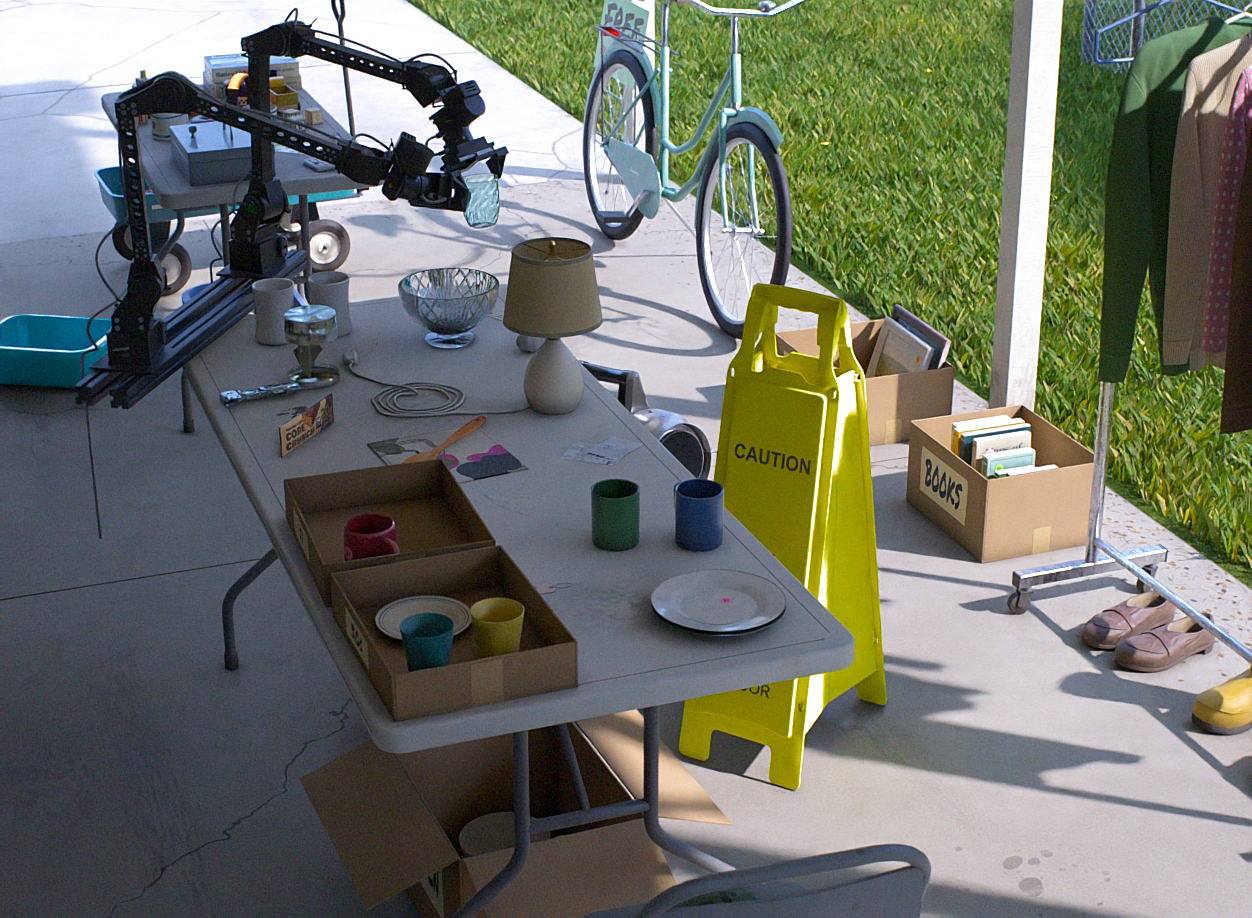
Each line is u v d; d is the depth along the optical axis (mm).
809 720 4278
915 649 4787
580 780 3455
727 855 4042
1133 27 4459
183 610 4974
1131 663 4672
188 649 4798
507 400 4166
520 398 4175
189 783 4279
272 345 4457
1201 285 4153
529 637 3259
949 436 5496
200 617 4941
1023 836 4092
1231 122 3890
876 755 4371
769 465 4149
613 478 3820
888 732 4455
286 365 4349
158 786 4268
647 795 3453
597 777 3856
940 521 5359
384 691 3066
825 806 4197
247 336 4509
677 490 3550
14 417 6077
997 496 5123
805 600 3381
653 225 7734
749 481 4178
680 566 3494
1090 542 4930
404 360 4371
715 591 3382
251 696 4603
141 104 4022
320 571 3365
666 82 7074
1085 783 4265
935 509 5375
